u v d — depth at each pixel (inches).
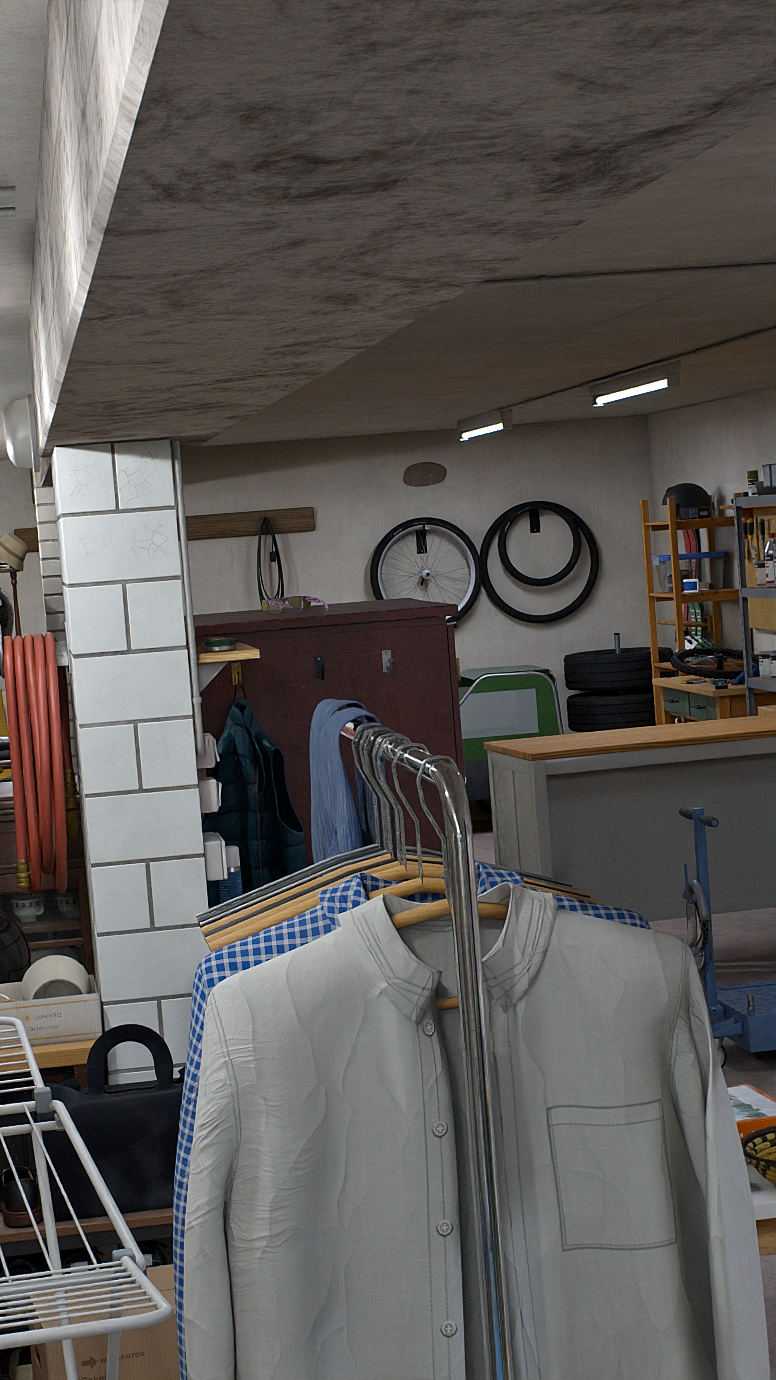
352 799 114.34
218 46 46.59
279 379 148.82
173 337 112.25
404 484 582.98
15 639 231.93
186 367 132.39
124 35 49.97
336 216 73.22
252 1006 92.79
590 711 569.21
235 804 260.57
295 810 264.13
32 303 195.65
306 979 93.09
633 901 383.45
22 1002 215.89
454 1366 94.05
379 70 50.29
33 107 119.69
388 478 582.37
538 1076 94.36
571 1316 95.48
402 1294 93.95
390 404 442.13
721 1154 94.14
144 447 218.64
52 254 121.26
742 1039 310.91
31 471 535.36
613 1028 94.23
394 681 264.87
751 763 386.81
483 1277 91.61
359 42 47.23
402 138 59.37
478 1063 90.95
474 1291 96.66
